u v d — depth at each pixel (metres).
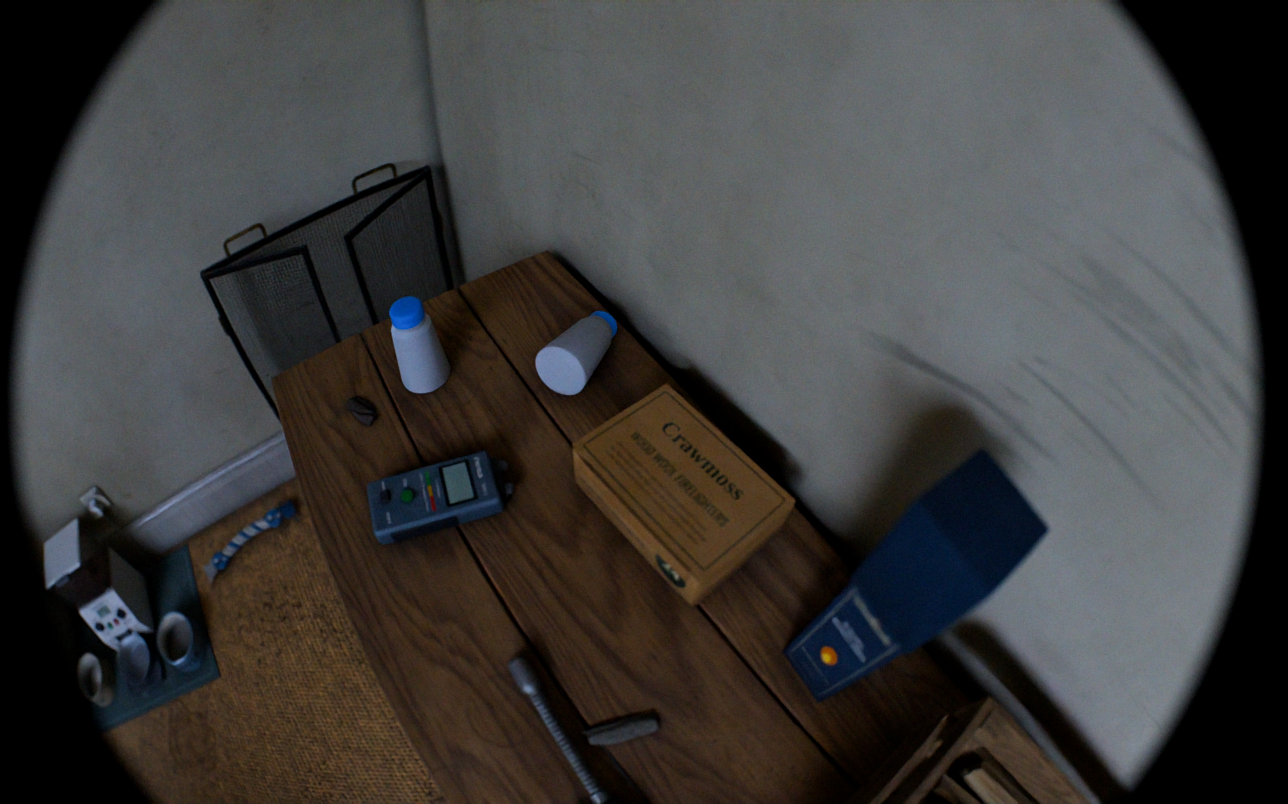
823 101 0.345
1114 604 0.280
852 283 0.409
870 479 0.487
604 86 0.548
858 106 0.324
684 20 0.406
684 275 0.597
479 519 0.553
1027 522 0.253
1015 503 0.261
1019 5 0.188
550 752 0.415
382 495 0.526
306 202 1.015
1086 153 0.205
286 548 1.318
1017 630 0.380
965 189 0.288
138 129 0.629
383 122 1.008
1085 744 0.320
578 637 0.484
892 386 0.419
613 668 0.467
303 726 1.025
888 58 0.283
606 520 0.560
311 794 0.916
